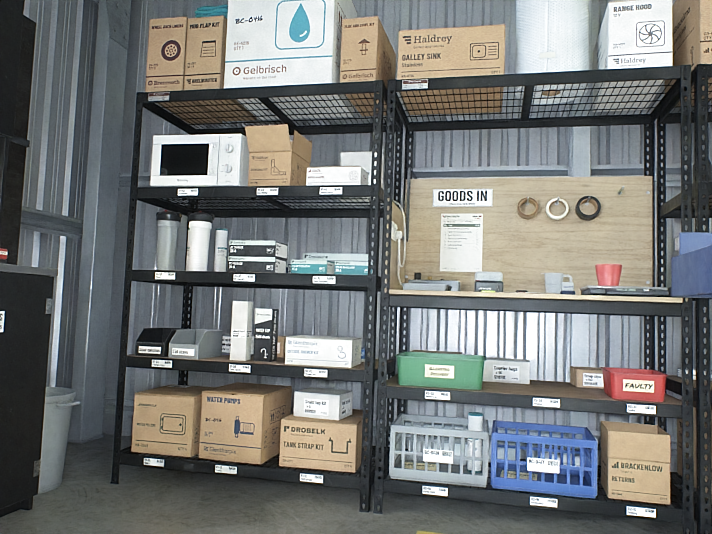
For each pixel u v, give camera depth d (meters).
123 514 2.378
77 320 3.601
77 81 3.692
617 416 3.152
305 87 2.725
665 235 2.893
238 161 2.821
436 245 3.118
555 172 3.283
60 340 3.588
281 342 3.044
